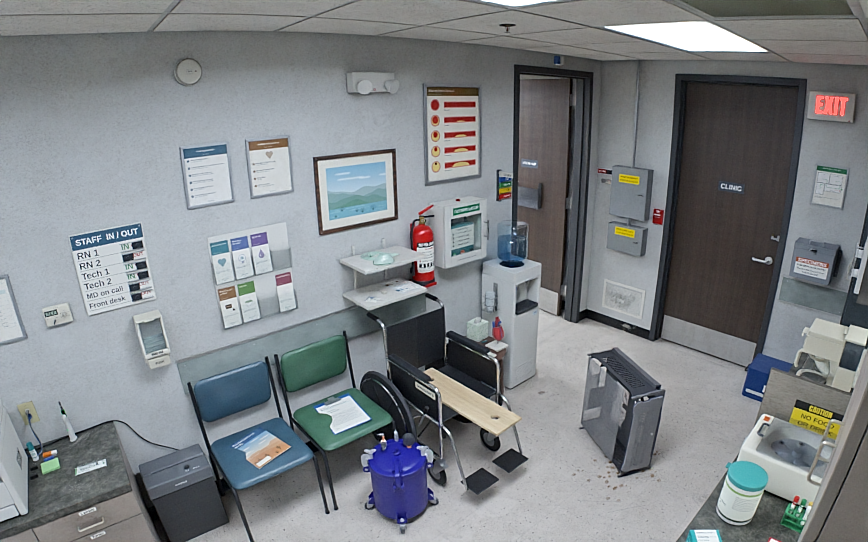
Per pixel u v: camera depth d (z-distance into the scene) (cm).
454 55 306.8
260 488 263.3
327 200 269.0
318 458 293.1
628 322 458.8
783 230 333.9
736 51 281.4
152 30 184.7
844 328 192.3
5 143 156.5
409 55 283.7
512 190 374.0
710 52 298.0
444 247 317.7
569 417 335.8
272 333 262.4
